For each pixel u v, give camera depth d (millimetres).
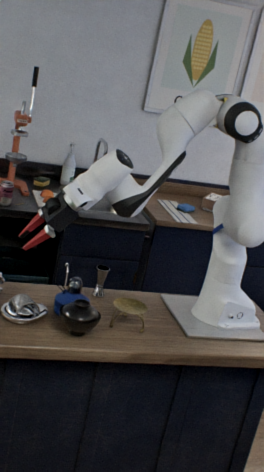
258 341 2009
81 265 3358
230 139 3978
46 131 3686
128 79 3689
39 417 1938
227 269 1987
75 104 3669
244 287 3752
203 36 3687
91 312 1793
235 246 2016
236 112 1759
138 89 3724
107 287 3450
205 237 3567
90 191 1738
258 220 1876
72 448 2010
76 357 1761
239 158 1889
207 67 3760
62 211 1757
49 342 1754
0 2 3377
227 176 4067
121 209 1809
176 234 3517
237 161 1897
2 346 1695
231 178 1926
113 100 3713
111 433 2025
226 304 2006
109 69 3642
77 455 2025
